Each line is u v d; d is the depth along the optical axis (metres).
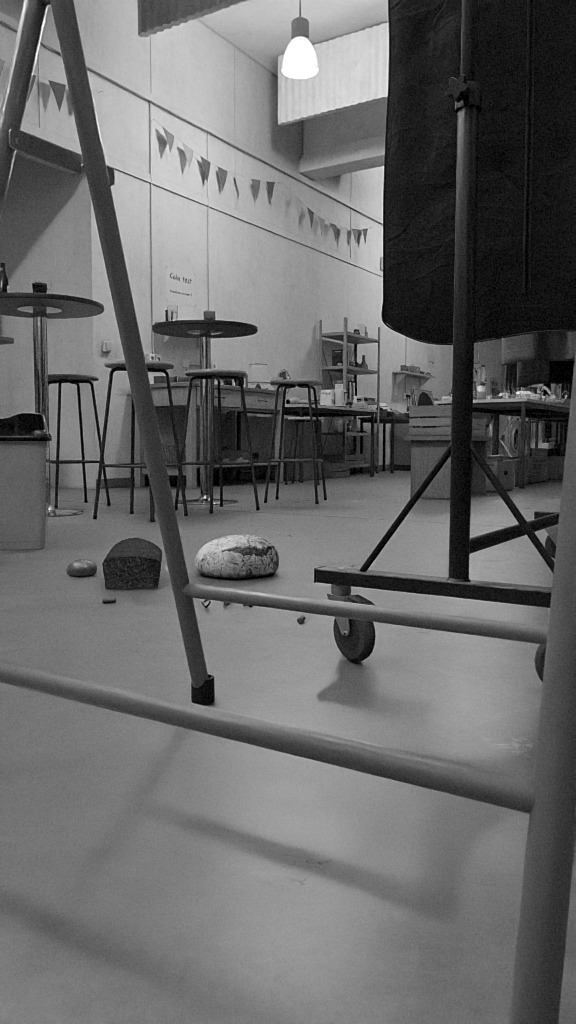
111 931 0.609
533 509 4.530
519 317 1.507
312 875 0.688
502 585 1.226
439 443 5.328
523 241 1.484
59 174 6.478
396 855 0.722
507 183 1.493
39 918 0.626
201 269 7.508
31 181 6.659
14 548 2.793
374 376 10.662
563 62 1.429
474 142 1.203
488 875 0.689
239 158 7.926
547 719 0.448
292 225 8.796
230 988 0.545
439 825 0.779
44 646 1.463
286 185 8.659
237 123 7.863
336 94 7.356
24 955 0.580
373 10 7.133
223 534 3.269
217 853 0.725
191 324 4.651
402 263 1.621
